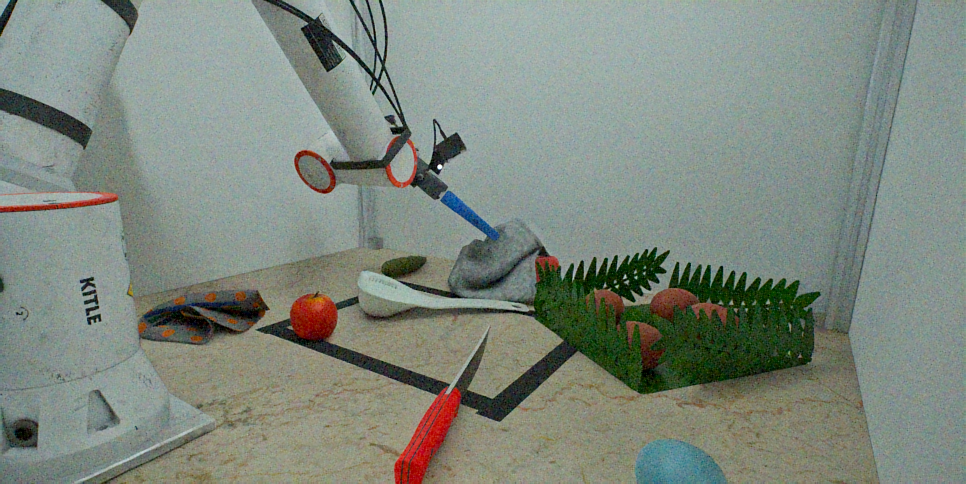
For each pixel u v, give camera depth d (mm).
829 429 487
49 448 384
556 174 981
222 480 405
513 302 840
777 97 756
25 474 380
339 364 617
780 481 411
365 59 1189
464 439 464
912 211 459
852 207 706
